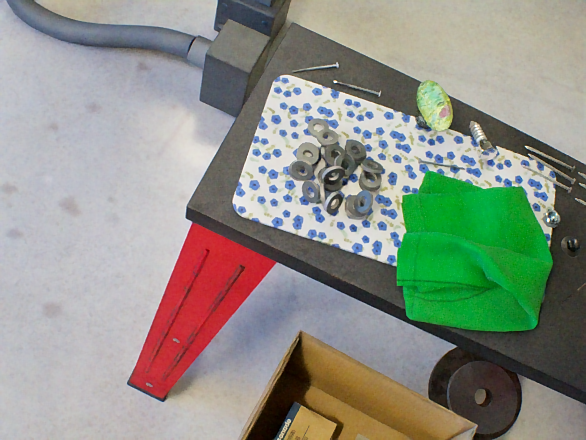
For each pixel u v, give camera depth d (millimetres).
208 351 1418
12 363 1331
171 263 1480
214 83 1576
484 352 885
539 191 978
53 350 1359
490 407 1446
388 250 896
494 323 873
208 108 1651
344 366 1253
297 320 1480
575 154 1802
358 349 1478
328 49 1016
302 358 1305
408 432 1395
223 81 1559
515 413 1463
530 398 1501
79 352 1367
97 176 1529
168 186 1551
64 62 1633
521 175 984
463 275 881
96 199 1507
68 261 1439
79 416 1316
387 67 1023
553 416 1492
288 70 988
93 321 1398
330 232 892
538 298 883
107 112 1598
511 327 877
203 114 1642
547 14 2003
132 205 1517
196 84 1672
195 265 987
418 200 922
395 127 976
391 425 1406
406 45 1842
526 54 1916
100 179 1528
